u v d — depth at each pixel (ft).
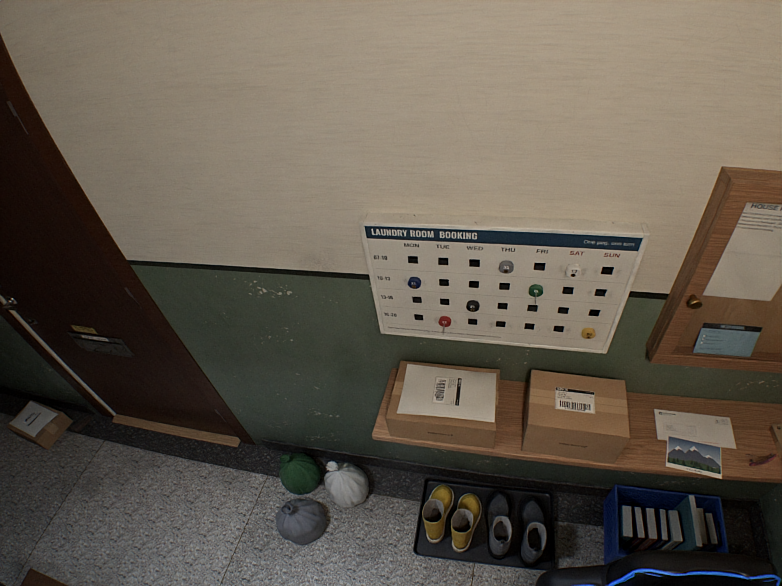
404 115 2.816
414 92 2.694
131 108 3.136
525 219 3.160
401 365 4.476
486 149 2.875
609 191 2.908
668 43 2.190
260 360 5.370
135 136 3.318
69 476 7.146
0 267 5.236
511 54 2.420
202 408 6.935
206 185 3.551
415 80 2.638
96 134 3.368
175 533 6.337
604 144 2.686
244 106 2.975
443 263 3.504
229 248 4.039
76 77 3.008
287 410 6.214
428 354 4.611
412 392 4.157
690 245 3.057
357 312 4.343
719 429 3.967
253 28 2.570
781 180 2.437
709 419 4.059
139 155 3.449
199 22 2.589
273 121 3.021
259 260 4.077
